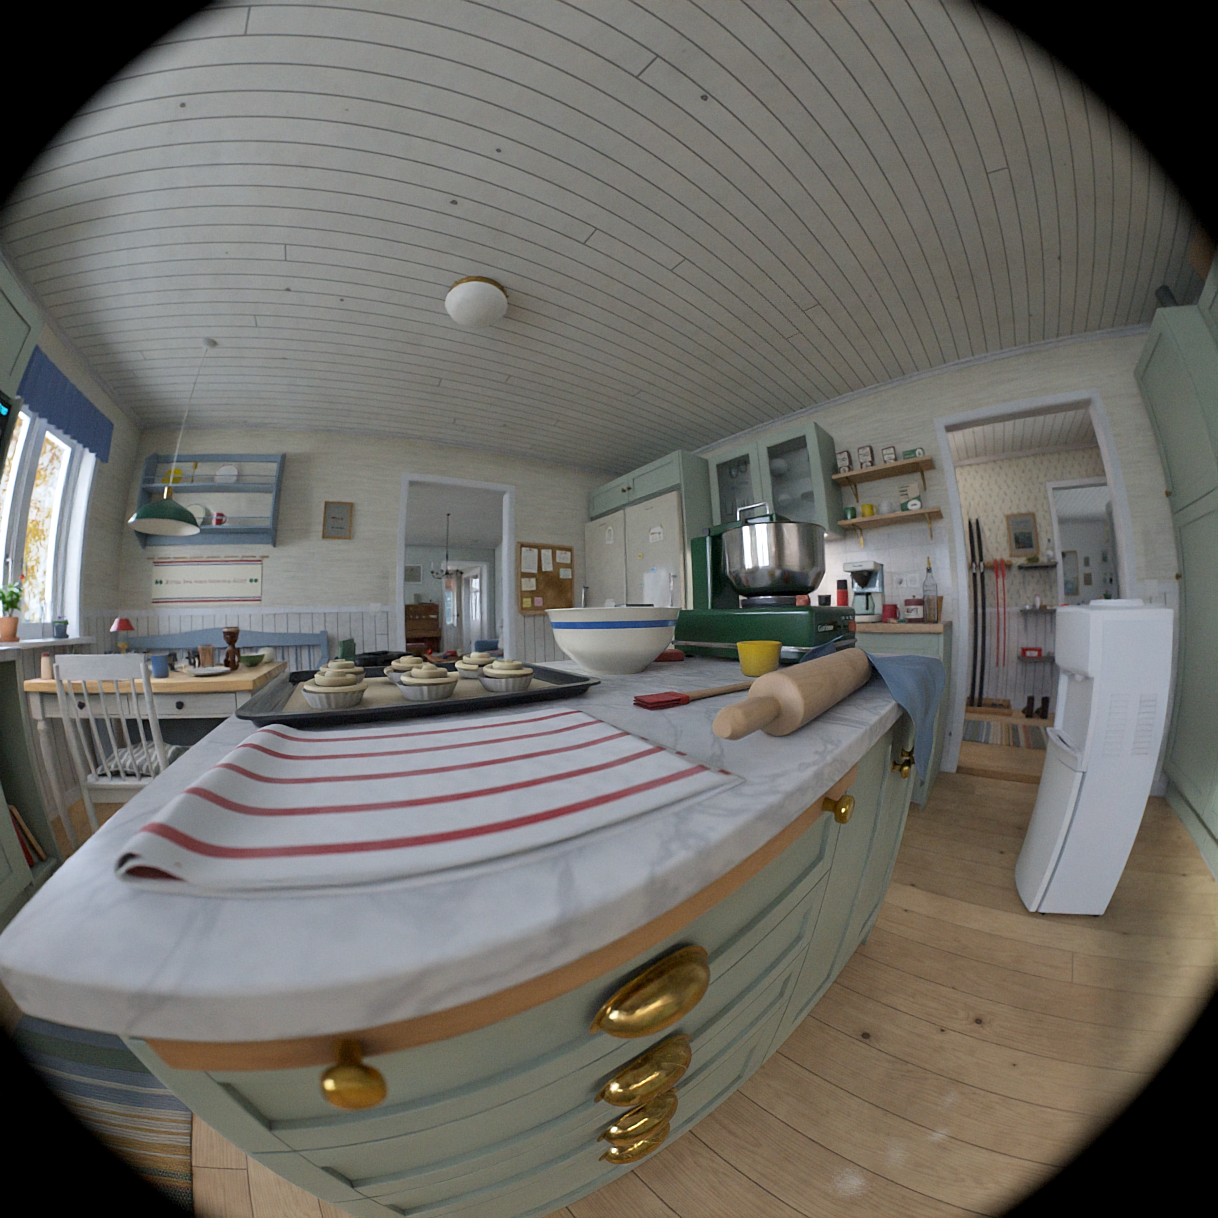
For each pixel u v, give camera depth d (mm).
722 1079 282
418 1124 81
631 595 3001
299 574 2209
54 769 475
